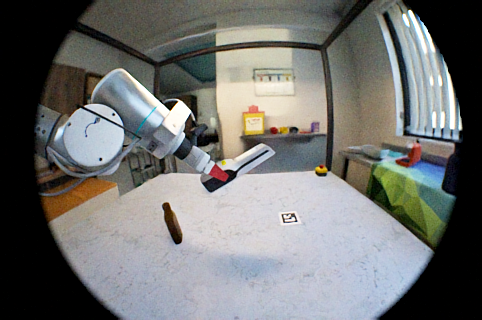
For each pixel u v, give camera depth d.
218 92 1.373
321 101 1.304
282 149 1.436
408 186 0.309
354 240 0.287
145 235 0.344
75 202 0.334
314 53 1.200
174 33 1.246
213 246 0.348
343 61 1.176
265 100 1.355
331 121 0.854
